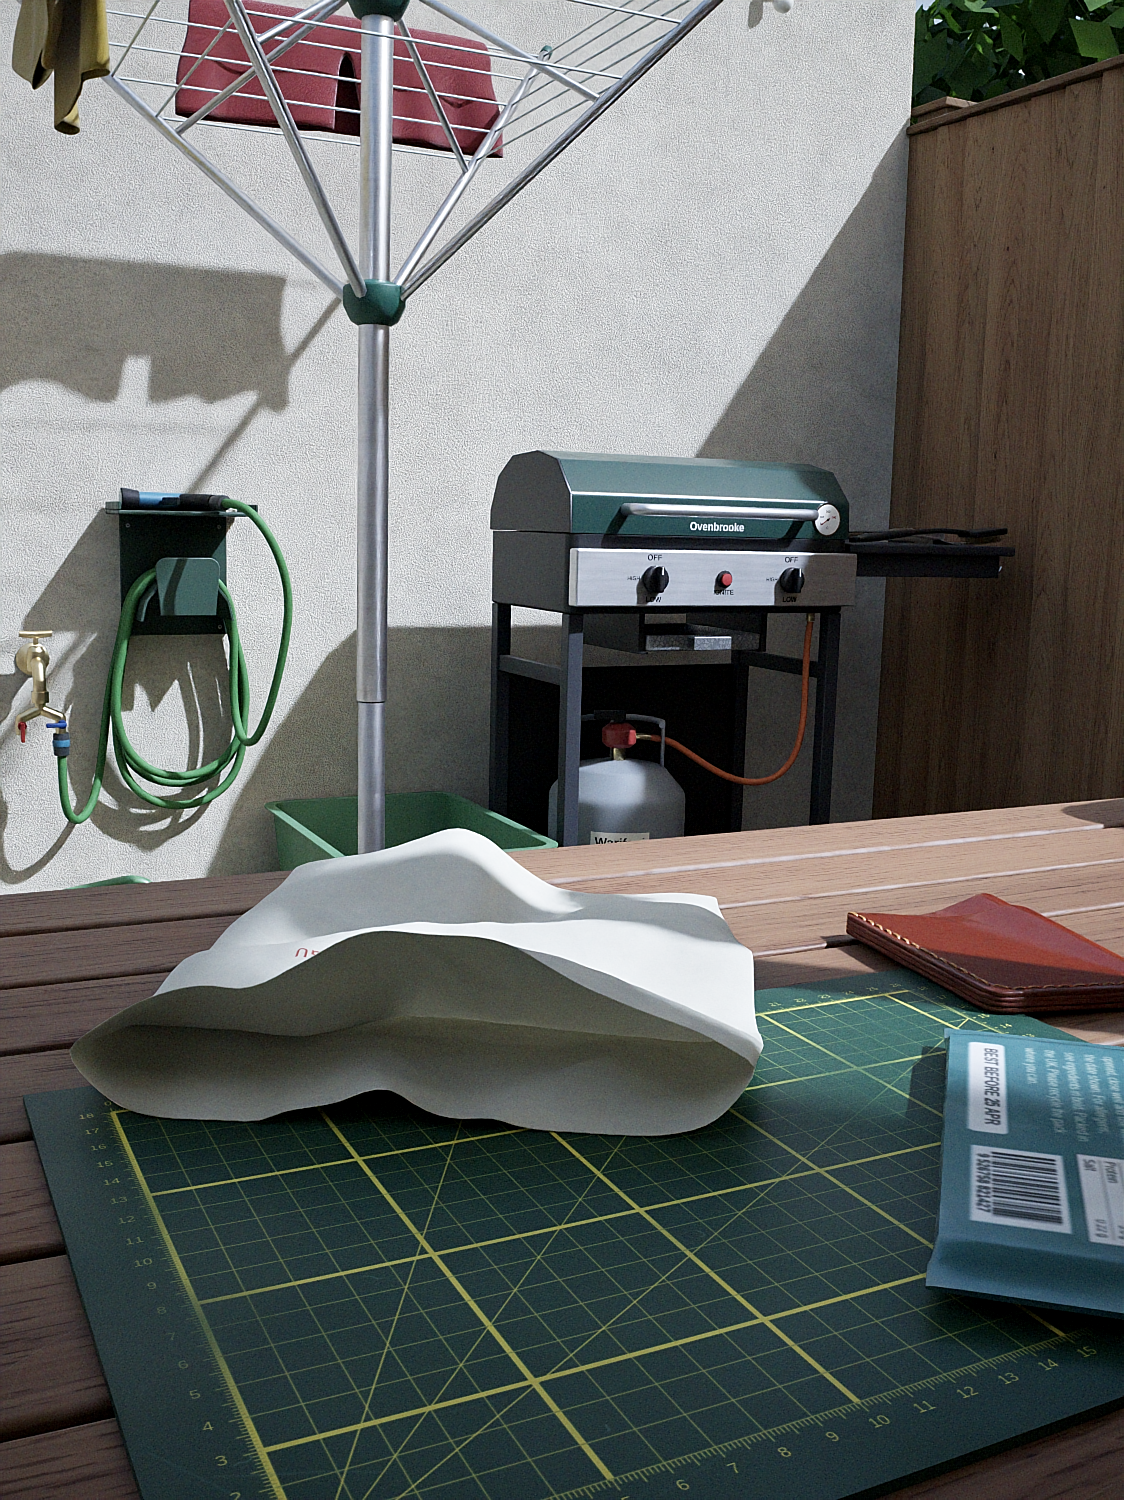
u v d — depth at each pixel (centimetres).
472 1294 28.4
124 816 271.7
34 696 250.0
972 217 310.8
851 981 48.9
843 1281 29.3
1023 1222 29.8
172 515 266.4
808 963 51.7
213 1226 30.8
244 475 271.8
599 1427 24.3
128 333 258.3
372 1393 25.0
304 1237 30.5
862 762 349.2
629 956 46.2
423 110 245.5
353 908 54.7
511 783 286.2
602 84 291.5
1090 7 758.4
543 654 306.0
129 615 258.5
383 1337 26.8
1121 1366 26.3
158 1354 26.0
